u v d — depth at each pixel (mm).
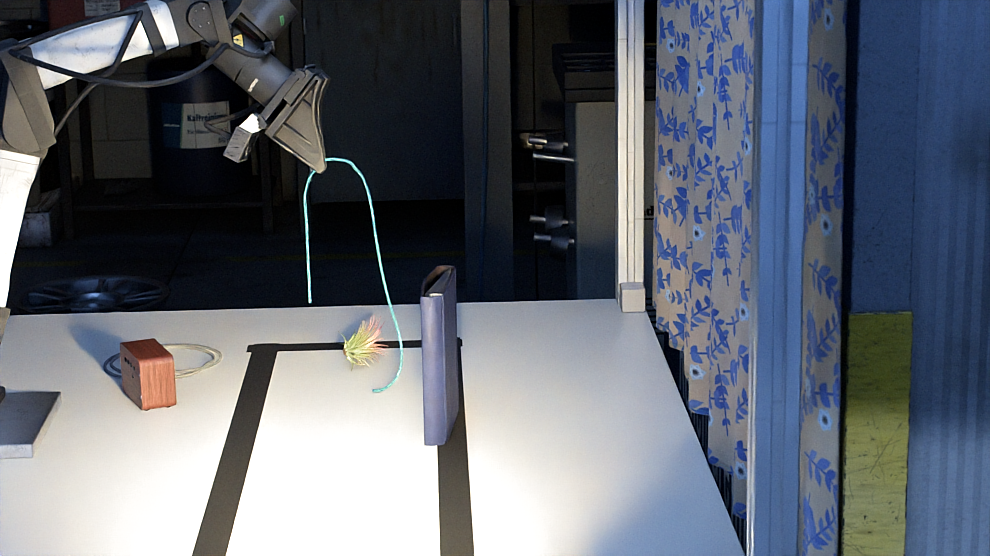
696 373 2571
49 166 7407
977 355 1860
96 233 7367
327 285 6612
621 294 3034
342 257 6964
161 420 2596
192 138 7299
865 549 1887
